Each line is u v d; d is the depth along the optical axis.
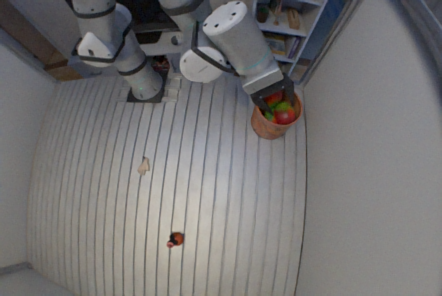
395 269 0.209
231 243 0.663
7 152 0.549
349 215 0.405
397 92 0.263
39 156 0.741
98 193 0.712
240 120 0.776
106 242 0.653
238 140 0.756
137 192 0.707
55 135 0.769
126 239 0.660
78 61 1.262
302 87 0.800
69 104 0.811
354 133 0.423
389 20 0.243
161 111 0.788
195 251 0.655
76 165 0.731
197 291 0.614
